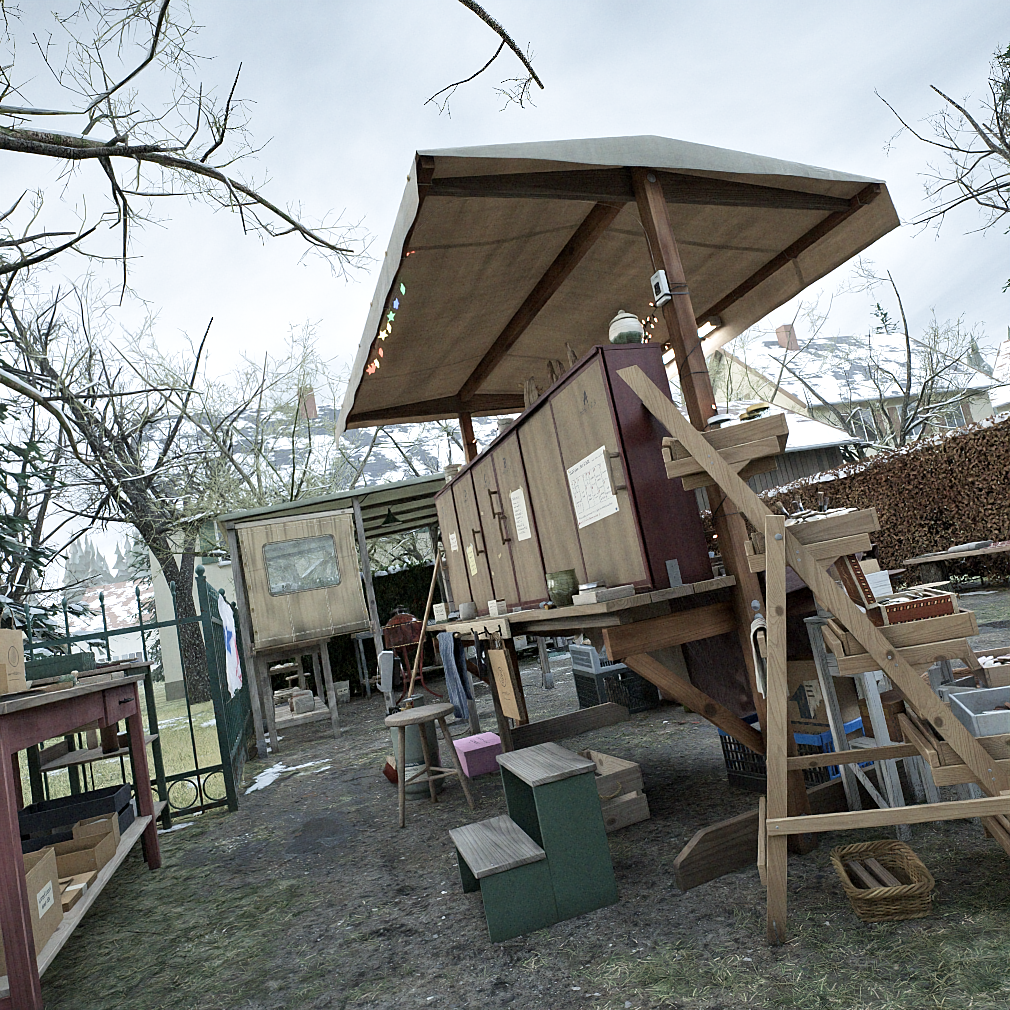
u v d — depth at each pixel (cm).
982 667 183.2
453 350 353.7
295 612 924.2
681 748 334.9
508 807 219.9
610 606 186.7
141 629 387.5
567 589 221.3
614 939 166.3
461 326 323.8
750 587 202.2
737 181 245.5
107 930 231.2
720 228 272.2
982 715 142.9
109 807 266.0
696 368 211.3
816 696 240.0
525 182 212.3
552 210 243.2
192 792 438.3
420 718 297.0
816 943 145.7
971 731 147.1
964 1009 114.9
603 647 449.2
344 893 229.7
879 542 839.8
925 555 730.0
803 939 149.1
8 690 224.7
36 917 162.5
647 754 336.5
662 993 140.1
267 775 467.8
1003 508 684.8
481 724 517.2
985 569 708.9
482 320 326.5
